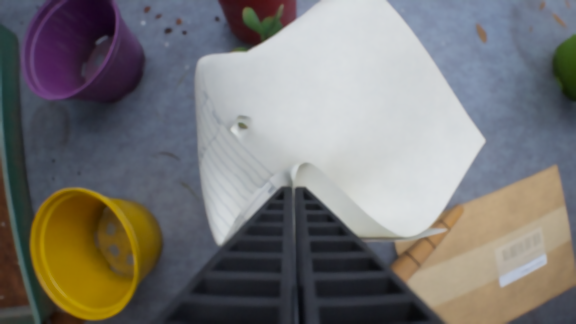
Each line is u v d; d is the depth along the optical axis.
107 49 0.391
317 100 0.182
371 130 0.193
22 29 0.397
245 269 0.104
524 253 0.369
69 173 0.386
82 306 0.284
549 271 0.367
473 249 0.371
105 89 0.326
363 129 0.190
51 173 0.386
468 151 0.219
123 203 0.328
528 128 0.381
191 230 0.381
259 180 0.205
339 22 0.179
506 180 0.379
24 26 0.397
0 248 0.376
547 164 0.379
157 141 0.386
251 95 0.190
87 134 0.387
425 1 0.390
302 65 0.180
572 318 0.368
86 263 0.344
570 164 0.378
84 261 0.342
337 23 0.179
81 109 0.389
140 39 0.392
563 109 0.382
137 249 0.282
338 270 0.105
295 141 0.187
